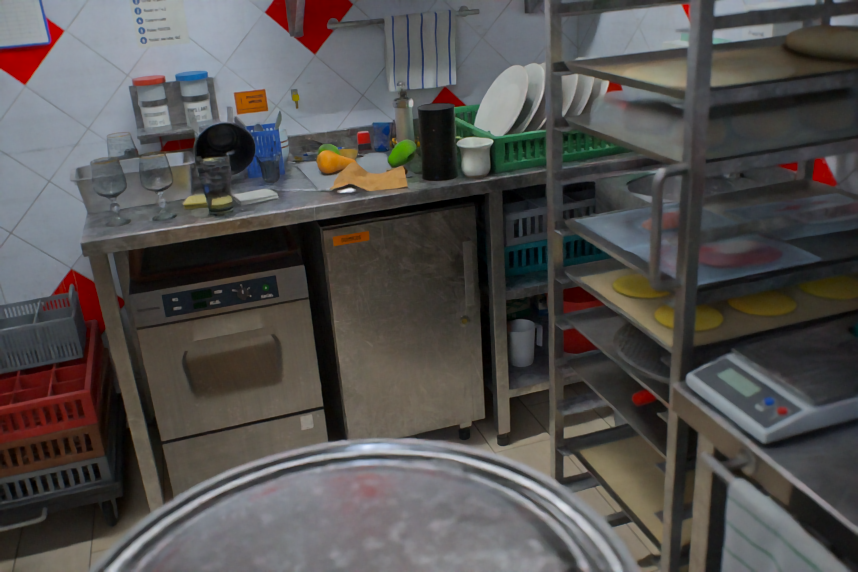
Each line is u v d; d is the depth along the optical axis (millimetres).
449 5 2694
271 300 2234
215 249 2390
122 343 2103
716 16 1135
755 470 1074
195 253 2370
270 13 2533
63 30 2376
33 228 2539
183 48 2491
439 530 885
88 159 2518
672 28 2336
